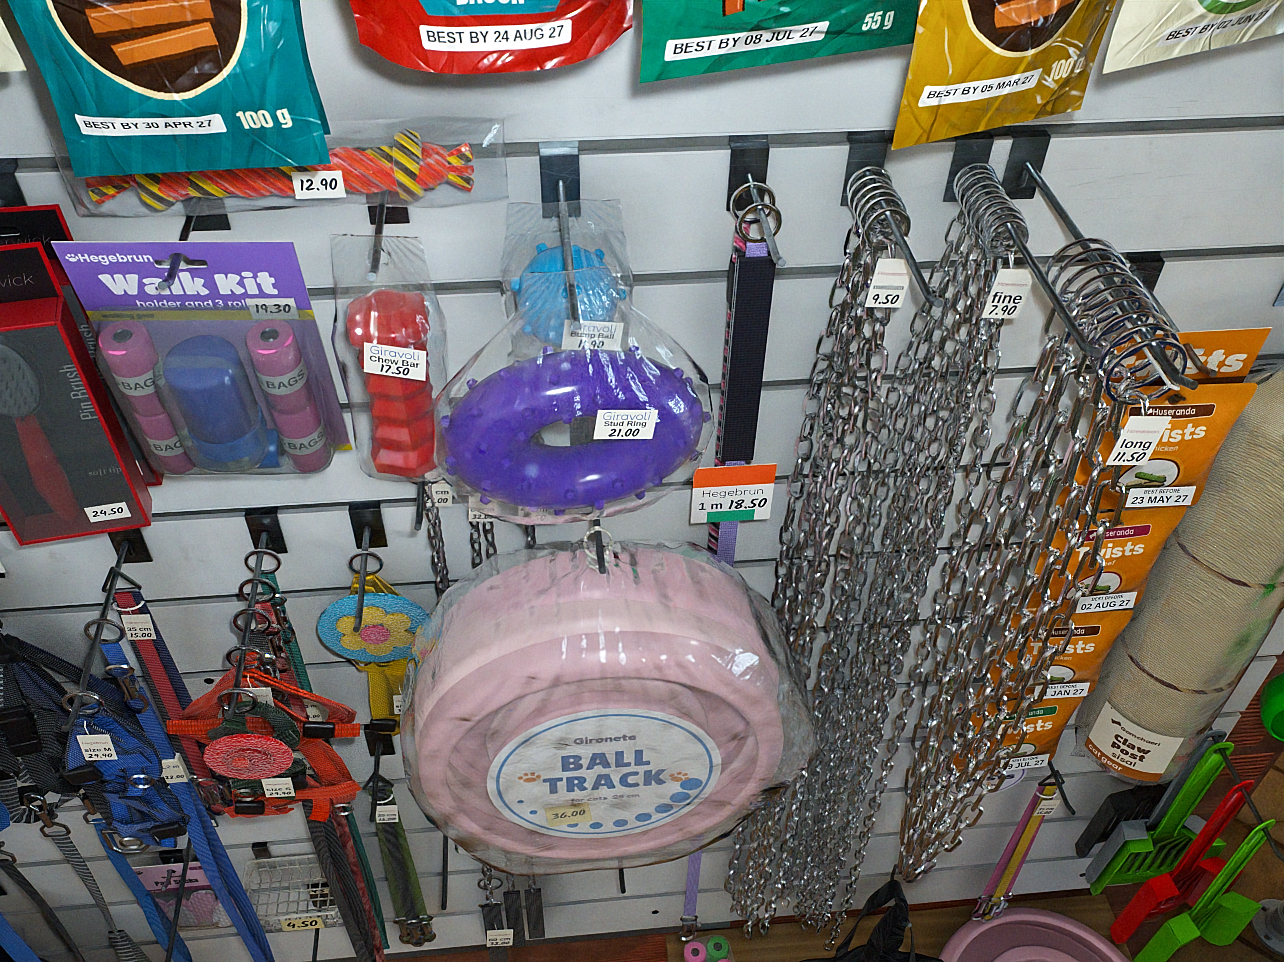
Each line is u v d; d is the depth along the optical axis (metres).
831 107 0.719
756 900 1.353
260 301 0.689
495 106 0.695
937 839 1.026
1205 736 1.147
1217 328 0.878
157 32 0.465
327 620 0.920
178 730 0.869
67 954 1.364
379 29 0.492
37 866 1.225
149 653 0.942
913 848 1.085
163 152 0.510
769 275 0.737
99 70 0.474
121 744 0.839
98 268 0.664
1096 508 0.695
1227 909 1.225
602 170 0.732
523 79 0.686
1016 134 0.748
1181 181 0.784
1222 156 0.774
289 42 0.487
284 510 0.913
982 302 0.761
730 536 0.910
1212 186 0.789
